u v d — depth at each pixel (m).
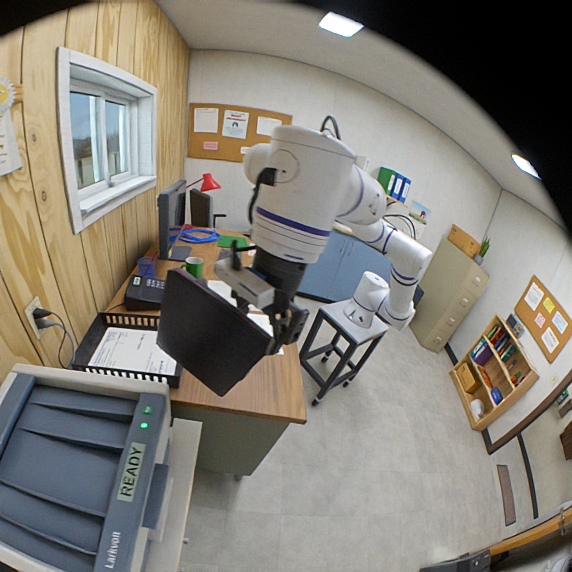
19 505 0.371
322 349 1.688
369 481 1.350
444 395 1.818
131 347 0.842
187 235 1.410
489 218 0.888
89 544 0.351
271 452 1.463
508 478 1.202
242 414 0.746
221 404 0.738
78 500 0.392
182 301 0.455
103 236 0.900
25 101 0.193
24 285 0.549
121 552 0.322
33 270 0.565
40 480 0.404
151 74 0.532
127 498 0.370
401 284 0.658
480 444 1.482
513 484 1.147
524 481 1.121
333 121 0.162
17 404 0.453
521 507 0.948
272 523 1.228
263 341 0.403
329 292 2.248
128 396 0.506
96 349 0.837
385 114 0.719
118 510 0.358
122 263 1.179
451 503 1.191
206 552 1.139
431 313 1.992
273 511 1.266
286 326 0.364
